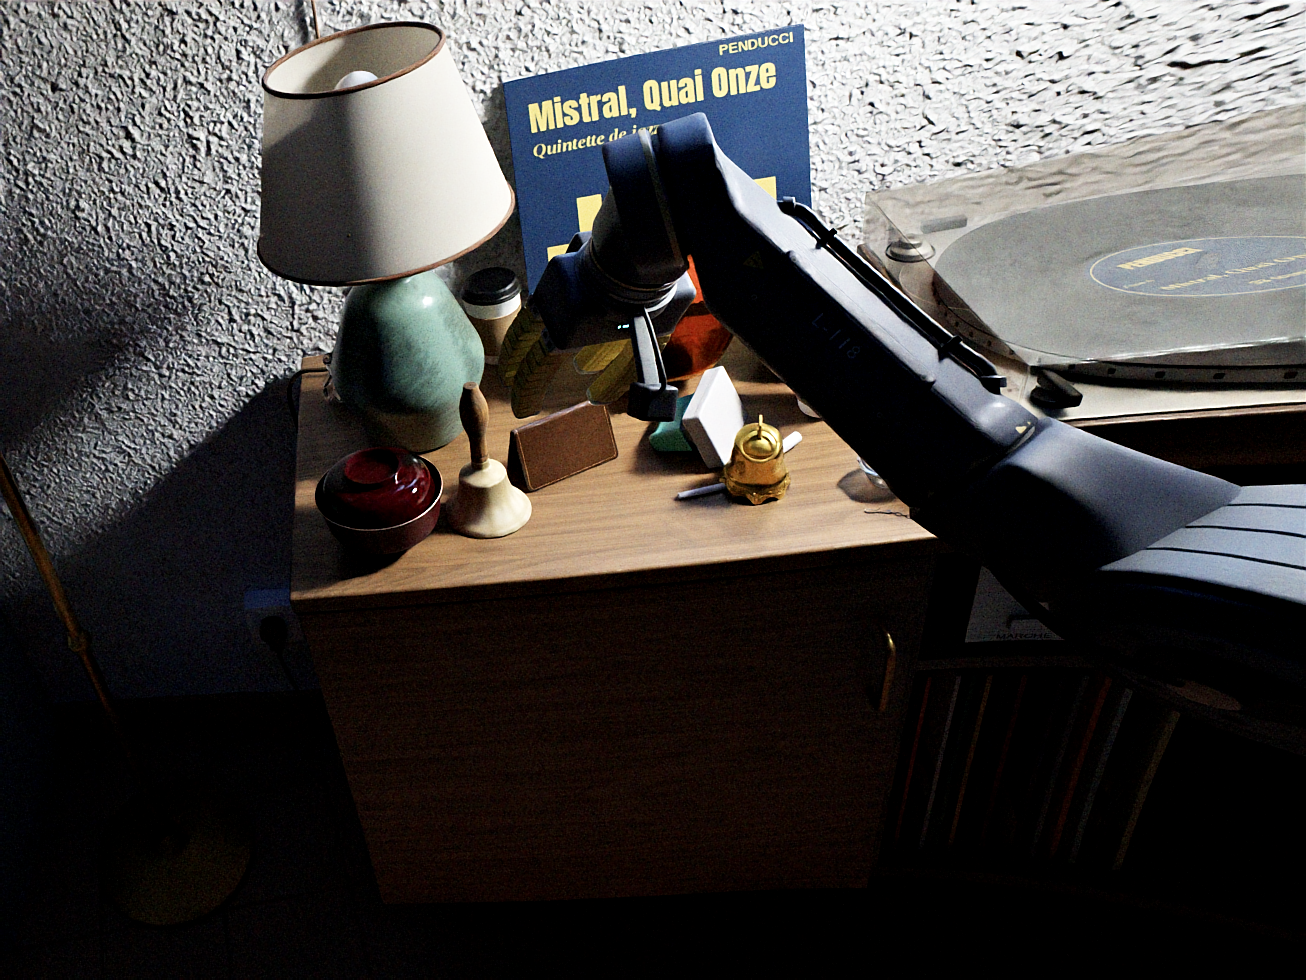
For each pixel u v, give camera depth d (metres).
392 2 1.152
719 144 1.147
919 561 0.913
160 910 1.688
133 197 1.348
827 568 0.937
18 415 1.600
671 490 1.036
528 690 1.100
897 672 0.994
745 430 0.977
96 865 1.811
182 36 1.216
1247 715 0.513
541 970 1.446
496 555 1.041
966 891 1.352
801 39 1.078
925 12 1.049
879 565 0.924
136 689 1.939
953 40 1.060
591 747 1.135
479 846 1.277
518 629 1.051
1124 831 1.120
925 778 1.149
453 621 1.061
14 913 1.752
